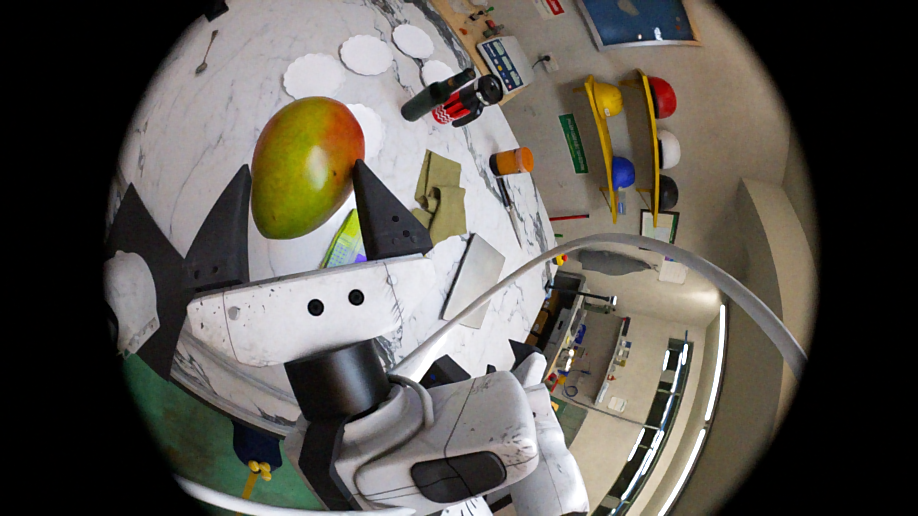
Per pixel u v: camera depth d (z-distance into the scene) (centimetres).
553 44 76.7
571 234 200.6
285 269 34.5
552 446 17.8
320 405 6.4
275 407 31.2
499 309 87.7
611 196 111.4
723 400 58.3
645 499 70.0
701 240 102.2
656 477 82.6
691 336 157.8
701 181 77.0
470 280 69.9
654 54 45.9
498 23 78.6
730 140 43.0
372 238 11.8
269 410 29.8
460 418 6.9
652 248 5.4
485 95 40.4
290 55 23.2
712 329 127.9
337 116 11.6
